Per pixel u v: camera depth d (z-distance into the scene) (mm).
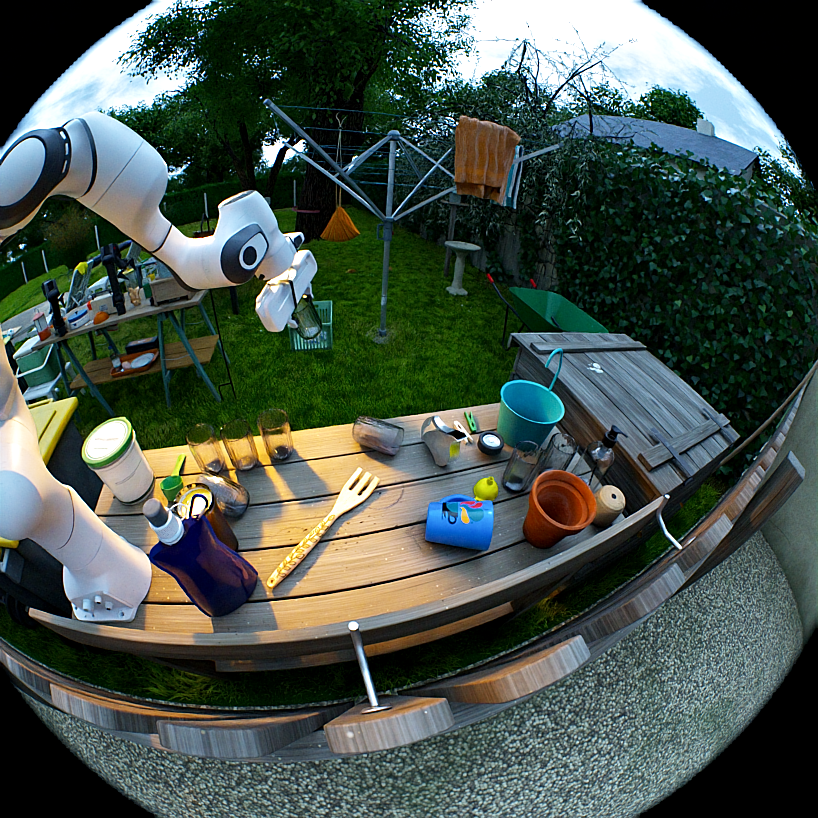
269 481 624
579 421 938
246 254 436
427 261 5176
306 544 510
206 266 423
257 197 432
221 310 3247
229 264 421
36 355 1352
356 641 198
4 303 6667
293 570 484
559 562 395
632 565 1184
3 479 133
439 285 4089
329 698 820
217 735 86
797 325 814
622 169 1938
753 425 1349
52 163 97
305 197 5571
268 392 2145
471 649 1000
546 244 3519
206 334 2767
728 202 1080
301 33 1711
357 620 331
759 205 863
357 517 581
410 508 604
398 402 2128
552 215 3247
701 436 768
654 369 1143
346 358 2518
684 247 1665
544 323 2136
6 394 177
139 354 1904
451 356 2636
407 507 606
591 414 862
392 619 335
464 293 3813
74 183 157
